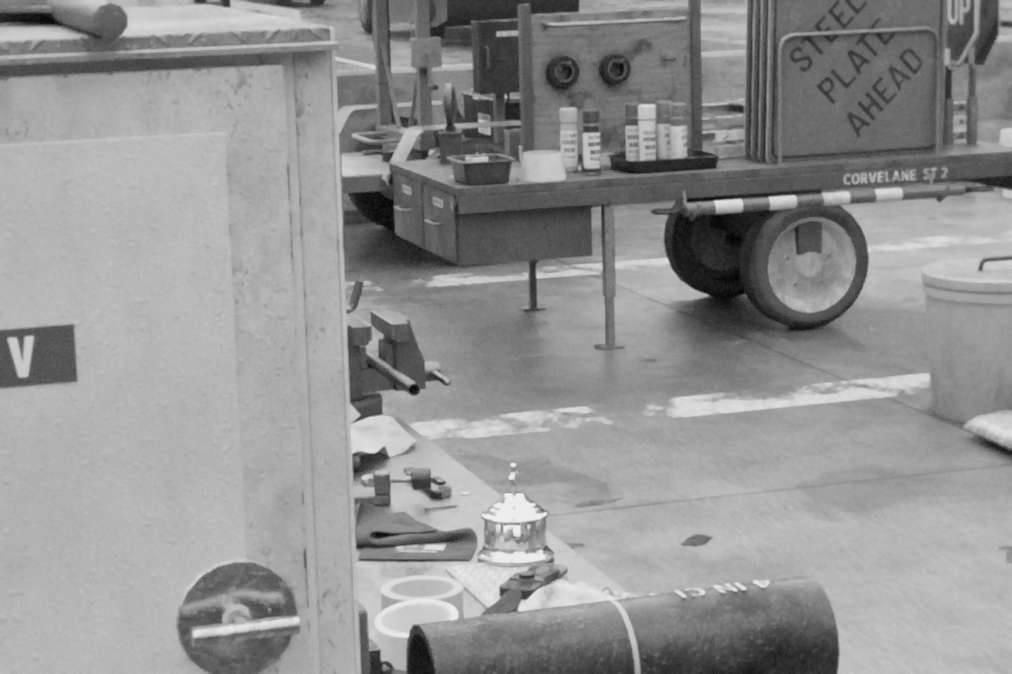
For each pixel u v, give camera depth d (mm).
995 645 5259
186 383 1796
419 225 9118
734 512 6454
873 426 7447
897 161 9095
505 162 8627
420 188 9058
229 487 1821
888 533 6200
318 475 1866
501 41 11025
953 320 7396
